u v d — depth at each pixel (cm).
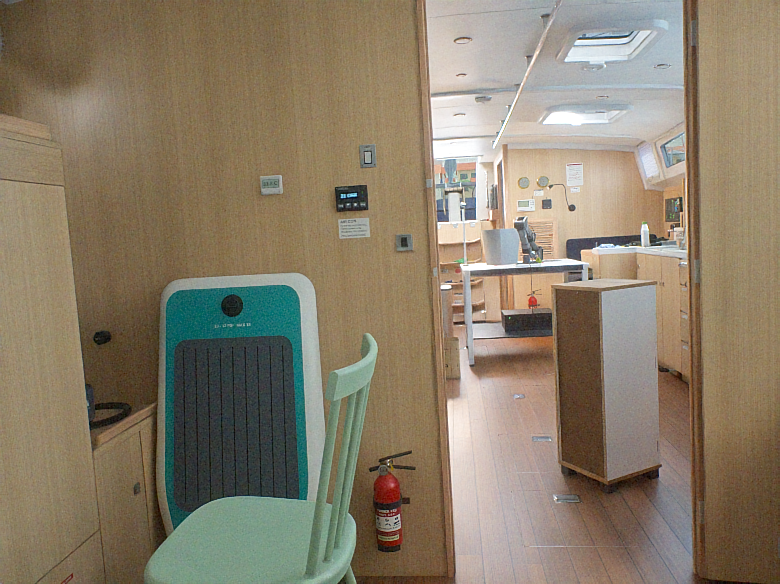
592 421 265.9
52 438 149.7
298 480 187.6
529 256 513.2
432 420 202.3
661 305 453.7
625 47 320.5
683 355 414.8
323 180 198.5
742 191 180.4
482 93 391.0
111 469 173.9
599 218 627.5
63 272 157.1
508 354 558.3
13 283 139.2
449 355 476.5
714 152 181.1
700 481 194.4
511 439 335.1
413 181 195.7
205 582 126.7
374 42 192.9
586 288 260.0
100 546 167.0
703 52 179.2
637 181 620.4
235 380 192.0
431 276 196.9
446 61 325.5
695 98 184.0
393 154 195.5
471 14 261.0
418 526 206.2
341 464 129.9
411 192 196.1
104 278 209.2
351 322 202.0
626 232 626.1
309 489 187.5
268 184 198.8
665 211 614.5
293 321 191.7
